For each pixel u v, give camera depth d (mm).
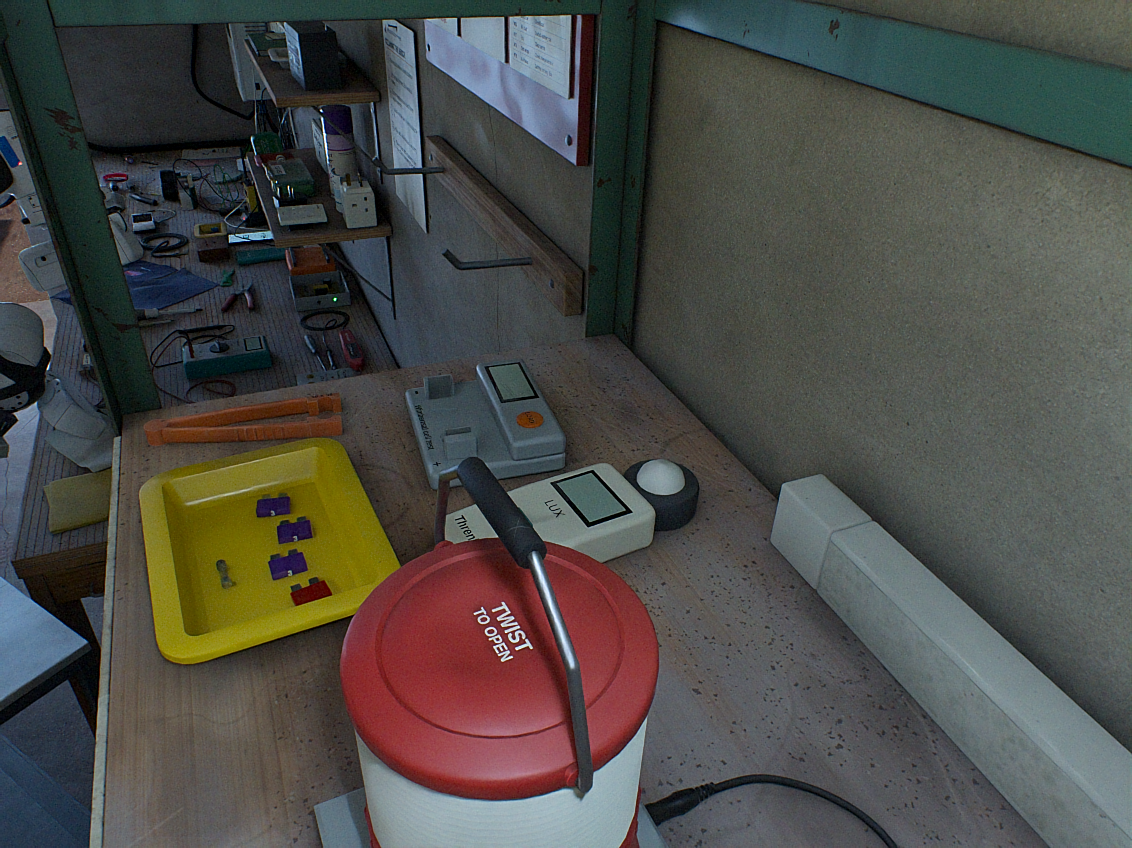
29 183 1326
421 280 1469
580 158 718
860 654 429
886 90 388
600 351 694
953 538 415
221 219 2614
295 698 395
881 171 413
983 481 391
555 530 463
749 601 458
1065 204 327
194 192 2699
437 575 259
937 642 381
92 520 1396
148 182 2895
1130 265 307
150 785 356
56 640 1160
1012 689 356
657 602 455
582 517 472
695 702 400
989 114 339
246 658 414
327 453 524
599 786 225
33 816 1573
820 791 358
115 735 376
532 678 226
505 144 921
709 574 475
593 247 673
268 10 500
